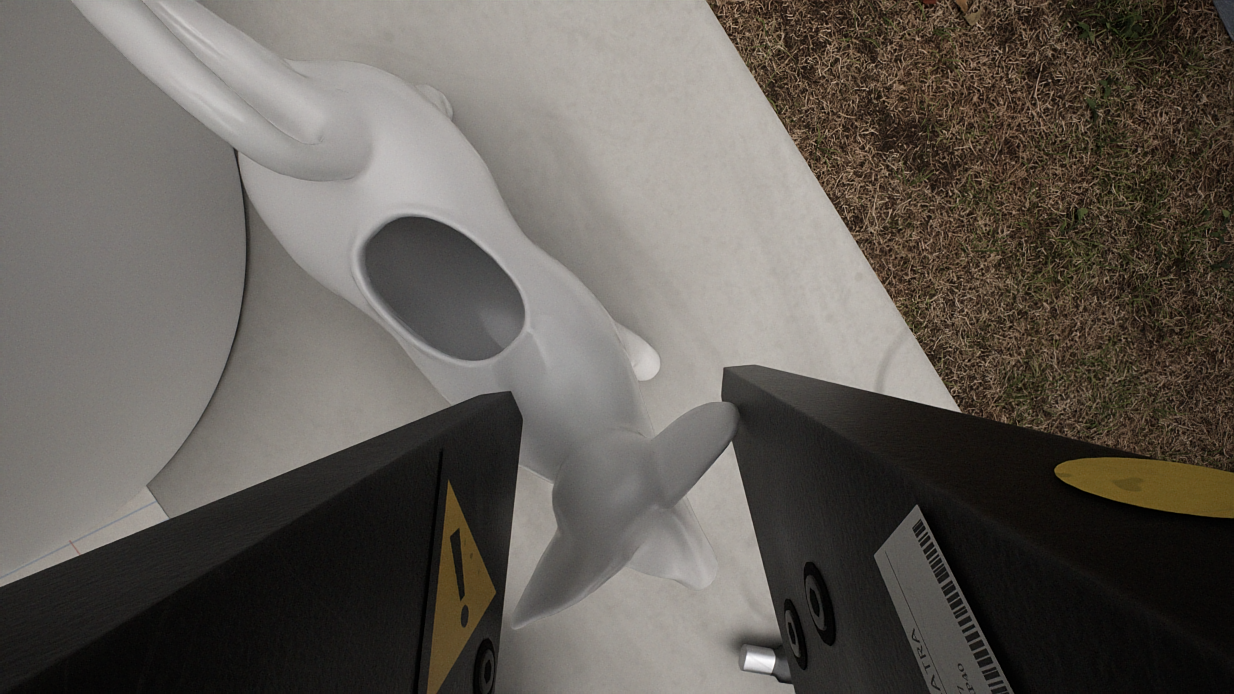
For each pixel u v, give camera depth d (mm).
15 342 95
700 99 165
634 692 192
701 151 167
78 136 102
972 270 954
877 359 182
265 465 169
